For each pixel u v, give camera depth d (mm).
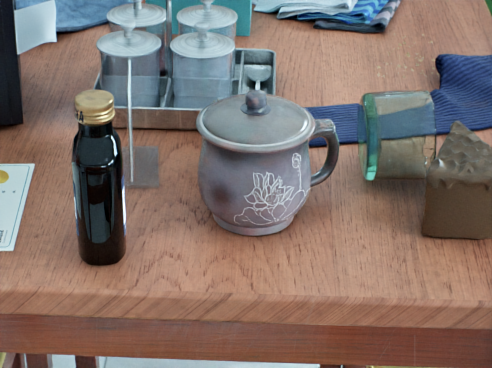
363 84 1233
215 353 975
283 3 1393
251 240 960
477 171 937
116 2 1400
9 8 1056
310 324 903
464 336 957
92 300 896
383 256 942
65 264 924
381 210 1005
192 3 1325
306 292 896
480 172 935
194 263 928
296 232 972
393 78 1248
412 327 901
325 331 959
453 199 944
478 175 933
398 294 895
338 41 1335
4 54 1079
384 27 1363
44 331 970
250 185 926
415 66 1277
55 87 1214
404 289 901
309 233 971
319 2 1380
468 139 982
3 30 1069
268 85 1218
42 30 1125
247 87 1214
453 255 944
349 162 1080
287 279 911
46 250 941
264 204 934
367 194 1029
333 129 987
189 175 1054
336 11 1367
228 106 947
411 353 968
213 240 959
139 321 960
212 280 908
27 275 909
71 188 1030
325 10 1370
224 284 903
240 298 891
